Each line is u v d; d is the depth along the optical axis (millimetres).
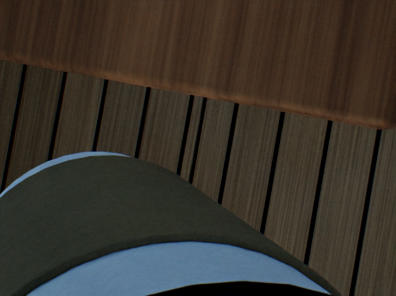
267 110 1070
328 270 1037
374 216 1026
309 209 1048
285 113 1063
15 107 1164
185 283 98
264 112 1071
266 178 1065
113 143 1122
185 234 114
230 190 1076
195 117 1094
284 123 1063
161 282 99
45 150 1148
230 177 1077
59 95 1147
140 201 130
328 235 1040
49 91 1152
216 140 1085
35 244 122
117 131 1122
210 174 1084
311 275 121
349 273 1030
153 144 1107
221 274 101
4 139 1165
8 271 117
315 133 1052
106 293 99
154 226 116
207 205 136
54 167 162
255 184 1068
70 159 173
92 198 135
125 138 1118
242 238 117
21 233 131
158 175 153
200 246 113
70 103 1142
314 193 1047
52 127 1147
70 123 1140
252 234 123
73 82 1143
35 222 132
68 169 158
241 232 121
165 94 1107
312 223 1046
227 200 1076
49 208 136
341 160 1041
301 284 105
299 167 1054
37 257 116
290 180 1056
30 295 108
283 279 105
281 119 1064
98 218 123
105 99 1129
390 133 1028
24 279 110
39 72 1157
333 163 1044
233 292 93
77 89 1141
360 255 1028
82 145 1134
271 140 1066
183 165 1095
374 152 1031
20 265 117
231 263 107
